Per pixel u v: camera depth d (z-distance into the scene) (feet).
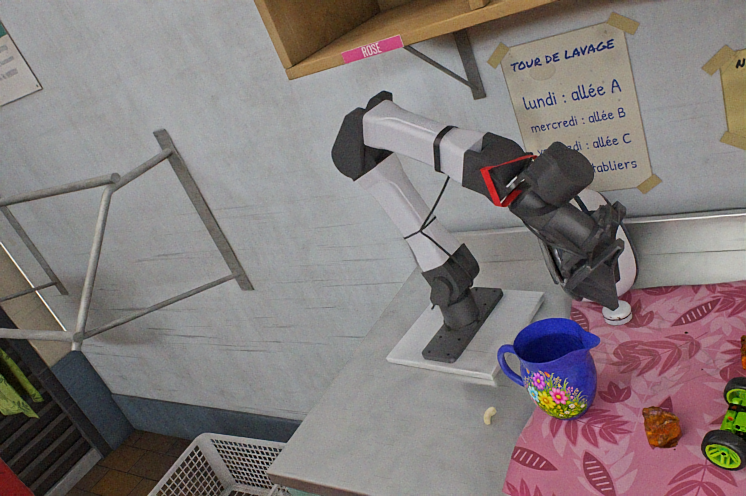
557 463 2.644
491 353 3.368
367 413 3.390
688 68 3.113
